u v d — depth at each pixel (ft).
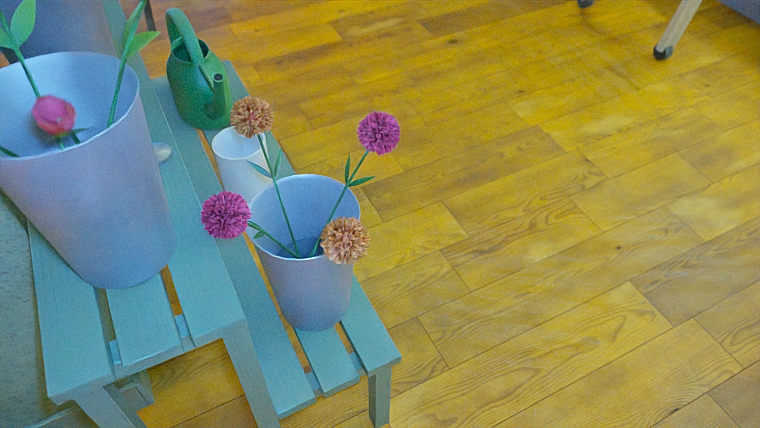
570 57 6.417
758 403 3.686
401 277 4.323
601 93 5.961
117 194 1.709
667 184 5.050
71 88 1.866
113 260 1.892
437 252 4.492
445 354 3.891
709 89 6.038
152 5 7.077
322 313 2.741
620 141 5.440
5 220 2.288
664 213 4.812
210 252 2.151
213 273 2.085
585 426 3.567
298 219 2.823
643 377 3.797
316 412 3.603
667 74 6.216
